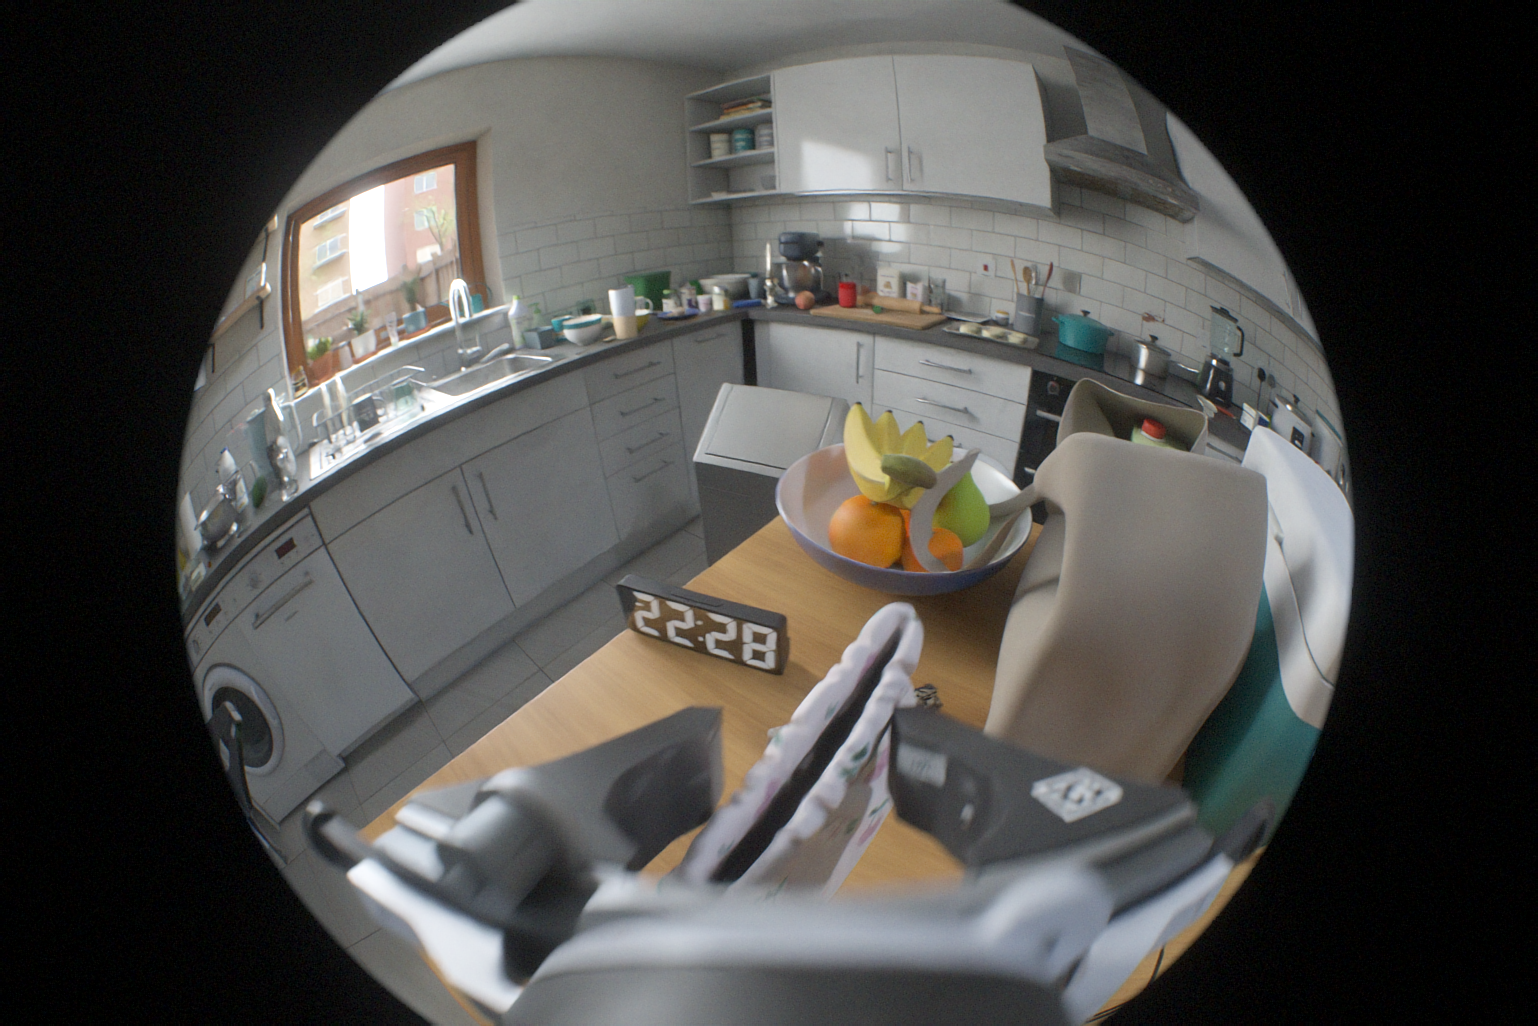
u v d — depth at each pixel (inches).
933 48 46.36
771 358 80.98
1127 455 8.52
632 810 3.35
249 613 27.88
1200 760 9.43
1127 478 8.47
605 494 69.46
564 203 64.84
